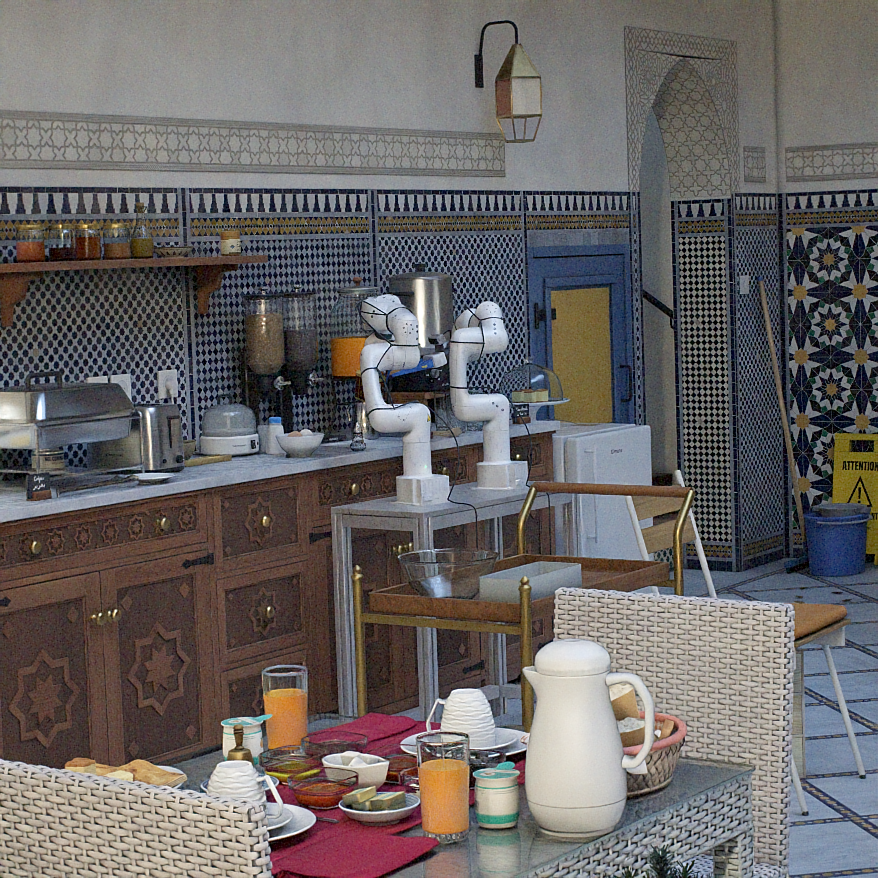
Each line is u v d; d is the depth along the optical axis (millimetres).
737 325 9814
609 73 8818
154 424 6022
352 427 6980
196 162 6705
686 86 9556
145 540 5766
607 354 8853
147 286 6530
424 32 7720
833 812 5668
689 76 9485
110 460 6085
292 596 6304
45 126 6159
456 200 7904
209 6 6745
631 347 9003
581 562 5069
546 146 8422
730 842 3080
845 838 5416
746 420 9909
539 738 2759
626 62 8924
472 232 7996
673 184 9888
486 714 3194
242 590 6114
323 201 7244
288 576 6280
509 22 7914
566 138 8546
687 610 3731
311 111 7185
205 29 6732
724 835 3031
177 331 6647
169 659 5855
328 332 7281
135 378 6494
